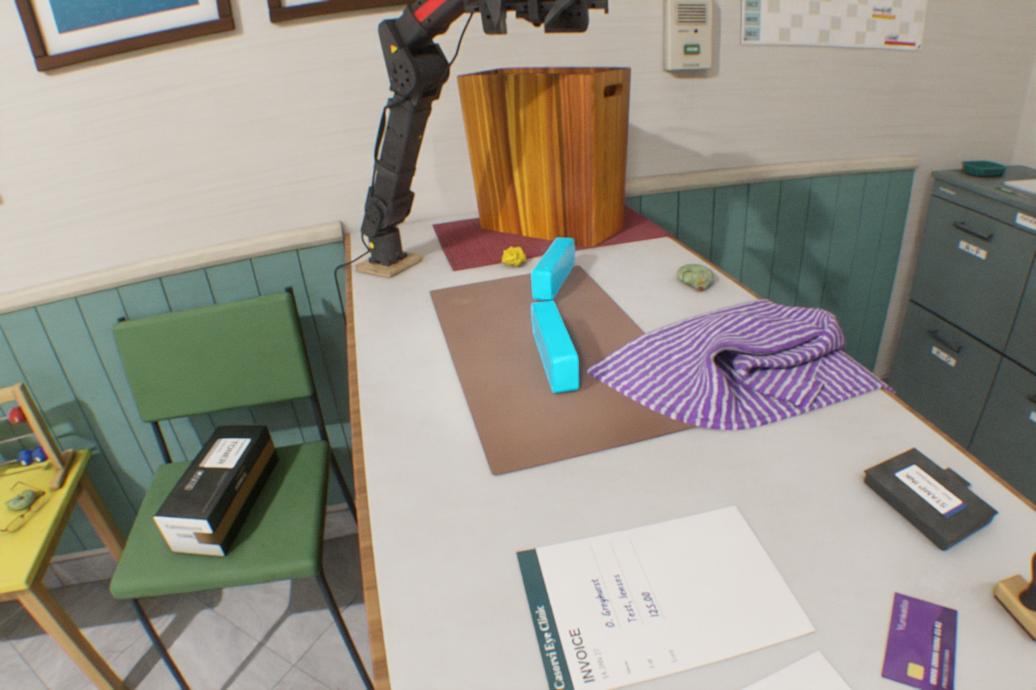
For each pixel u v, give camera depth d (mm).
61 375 1298
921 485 525
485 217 1259
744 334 775
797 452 609
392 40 846
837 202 1693
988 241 1551
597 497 578
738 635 430
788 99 1499
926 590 441
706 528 530
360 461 647
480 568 511
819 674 392
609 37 1307
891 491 524
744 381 701
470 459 639
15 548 1068
